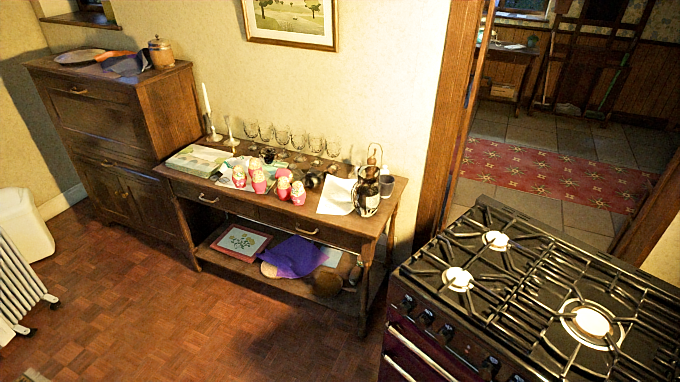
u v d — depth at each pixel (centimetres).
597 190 314.9
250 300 221.3
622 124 424.2
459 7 136.0
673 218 144.6
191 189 190.5
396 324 132.3
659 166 349.0
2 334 185.9
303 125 197.5
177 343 197.8
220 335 202.1
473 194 309.8
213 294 224.6
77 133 219.3
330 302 200.1
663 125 409.2
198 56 201.0
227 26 183.0
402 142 178.5
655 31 368.6
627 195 309.2
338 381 182.1
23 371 183.0
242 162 190.5
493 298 114.8
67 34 235.7
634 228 168.0
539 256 125.0
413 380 132.1
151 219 238.9
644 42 376.2
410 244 212.8
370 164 175.1
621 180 327.8
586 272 123.4
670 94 392.0
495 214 145.8
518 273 120.0
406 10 145.1
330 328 206.4
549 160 355.0
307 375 184.5
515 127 413.9
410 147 178.2
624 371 91.8
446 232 136.2
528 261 123.0
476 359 108.8
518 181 325.2
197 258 231.8
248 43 183.4
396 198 171.3
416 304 119.5
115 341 198.0
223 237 238.8
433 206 190.3
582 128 414.1
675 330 101.7
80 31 229.0
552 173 336.2
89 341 197.7
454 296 115.5
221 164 190.3
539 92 446.9
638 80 397.7
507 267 125.3
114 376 182.3
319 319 211.0
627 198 305.7
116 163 218.8
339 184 180.0
